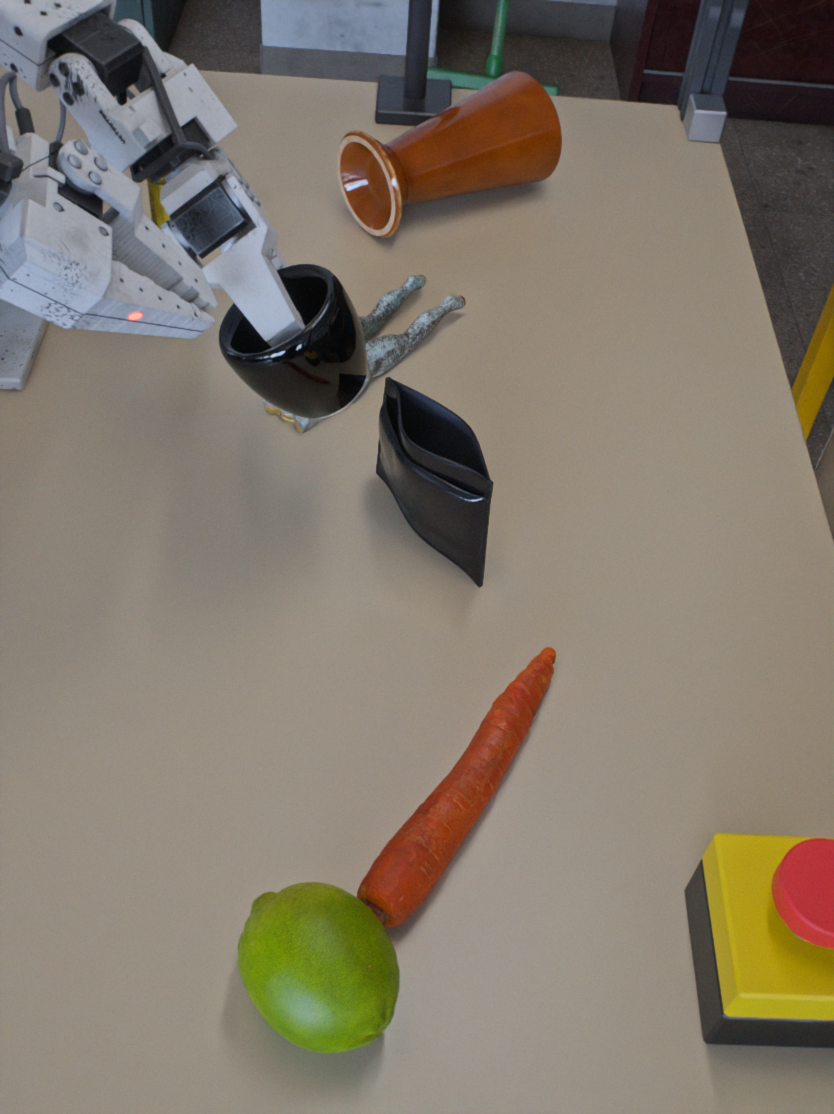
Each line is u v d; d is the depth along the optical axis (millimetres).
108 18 540
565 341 761
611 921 502
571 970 487
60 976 471
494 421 706
